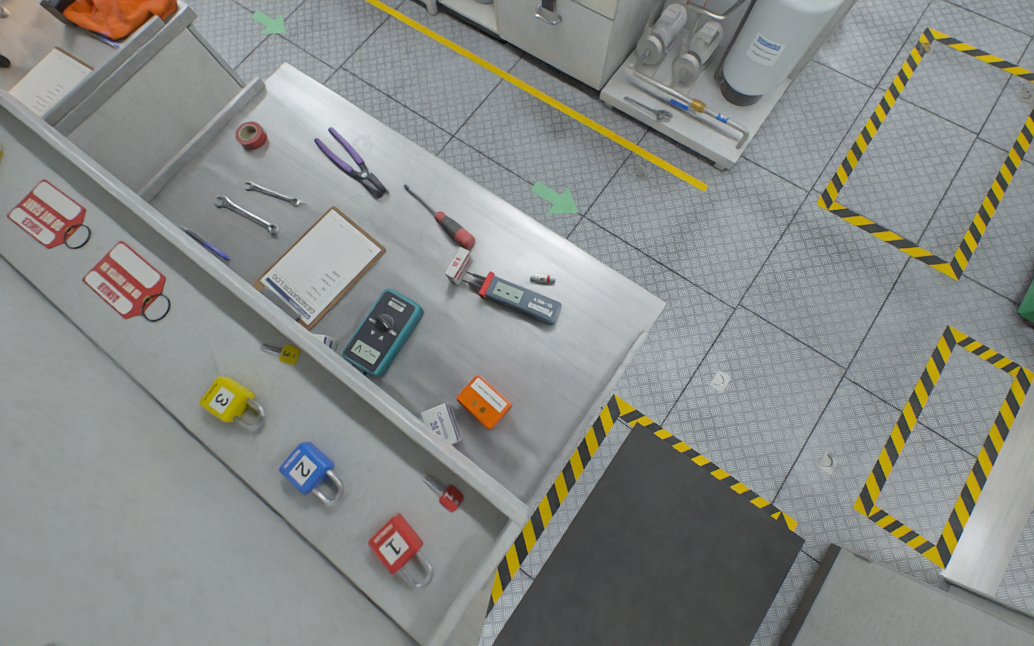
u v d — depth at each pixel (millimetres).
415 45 2026
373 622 371
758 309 1612
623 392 1560
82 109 931
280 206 806
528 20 1716
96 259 491
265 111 865
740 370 1558
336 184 811
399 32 2051
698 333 1601
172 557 296
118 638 230
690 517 1438
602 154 1820
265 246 785
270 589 328
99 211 507
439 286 747
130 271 483
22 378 354
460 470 381
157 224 464
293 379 442
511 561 1435
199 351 455
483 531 395
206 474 400
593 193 1774
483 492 376
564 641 1365
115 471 331
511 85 1937
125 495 317
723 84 1722
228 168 834
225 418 416
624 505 1459
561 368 699
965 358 1526
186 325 464
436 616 379
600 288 730
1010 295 1575
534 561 1433
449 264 757
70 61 945
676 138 1749
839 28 1921
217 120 841
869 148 1760
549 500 1478
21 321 422
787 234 1682
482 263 754
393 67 1999
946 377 1513
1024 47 1844
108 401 401
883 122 1787
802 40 1384
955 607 937
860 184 1720
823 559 1384
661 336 1605
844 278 1625
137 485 333
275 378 443
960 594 1311
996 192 1680
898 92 1819
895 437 1470
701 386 1550
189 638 254
